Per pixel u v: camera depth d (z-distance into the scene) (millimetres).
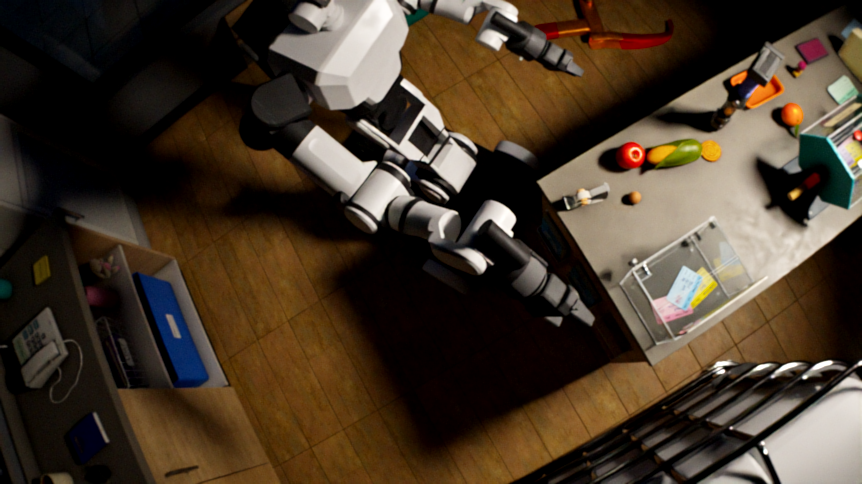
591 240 1325
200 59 2384
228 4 2178
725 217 1275
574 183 1351
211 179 2564
